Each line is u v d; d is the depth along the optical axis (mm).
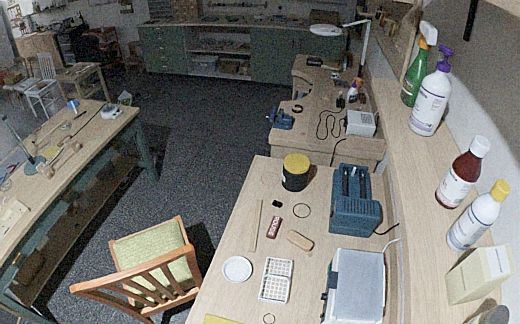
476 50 411
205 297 641
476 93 412
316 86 1595
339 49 2873
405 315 231
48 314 1075
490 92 359
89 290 569
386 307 560
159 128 2823
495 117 337
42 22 4698
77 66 2705
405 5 764
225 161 2362
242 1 3362
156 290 967
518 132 263
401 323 470
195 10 3434
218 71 3777
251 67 3377
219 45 3605
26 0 4451
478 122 397
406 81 600
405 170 426
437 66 435
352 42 2664
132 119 1740
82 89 2825
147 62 3841
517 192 240
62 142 1423
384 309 556
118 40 4375
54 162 1273
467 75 453
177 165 2330
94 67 2671
